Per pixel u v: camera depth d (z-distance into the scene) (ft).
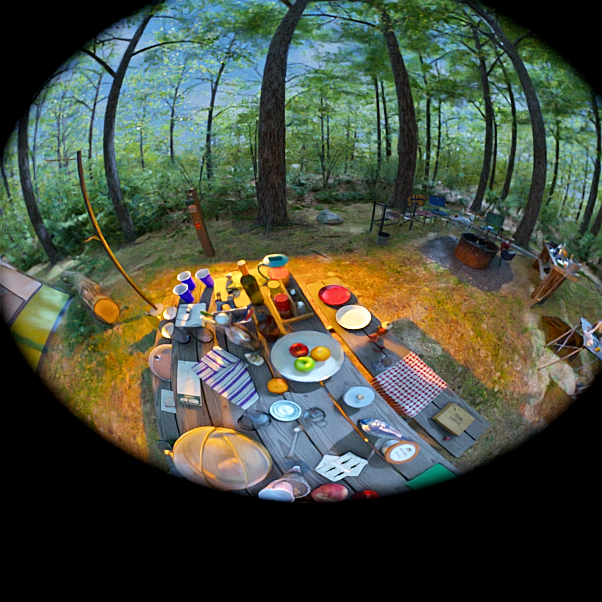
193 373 0.885
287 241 9.401
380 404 0.692
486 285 4.731
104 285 3.425
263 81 5.533
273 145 8.330
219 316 1.098
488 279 5.073
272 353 1.360
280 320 1.920
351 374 1.188
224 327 1.066
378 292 5.439
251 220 12.944
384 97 31.043
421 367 1.576
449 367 1.950
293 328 1.935
